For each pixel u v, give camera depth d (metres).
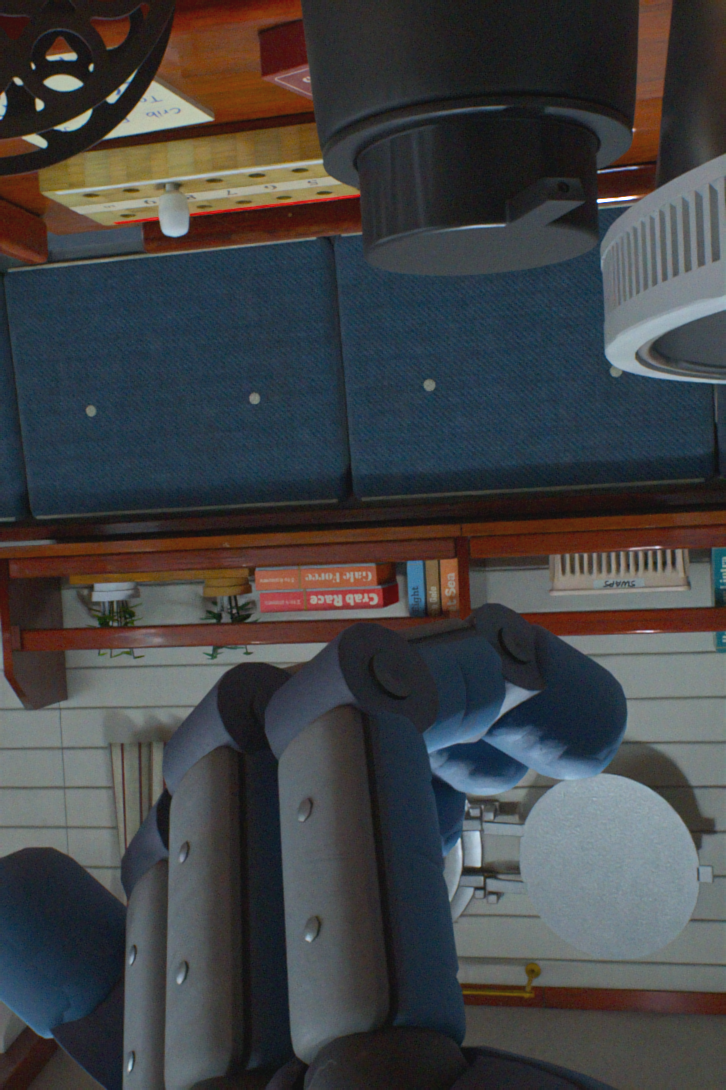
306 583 2.103
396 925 0.105
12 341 2.267
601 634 1.961
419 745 0.121
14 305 2.251
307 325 2.138
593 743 0.145
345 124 0.322
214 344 2.180
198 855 0.124
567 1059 2.046
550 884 2.103
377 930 0.105
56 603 2.353
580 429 2.065
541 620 1.980
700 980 2.137
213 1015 0.112
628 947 2.047
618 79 0.317
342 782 0.114
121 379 2.229
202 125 0.664
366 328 2.117
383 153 0.325
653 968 2.155
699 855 2.128
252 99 0.627
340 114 0.322
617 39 0.315
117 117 0.427
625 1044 2.071
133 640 2.141
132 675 2.352
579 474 2.078
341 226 0.823
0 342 2.275
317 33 0.326
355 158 0.350
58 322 2.238
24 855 0.153
